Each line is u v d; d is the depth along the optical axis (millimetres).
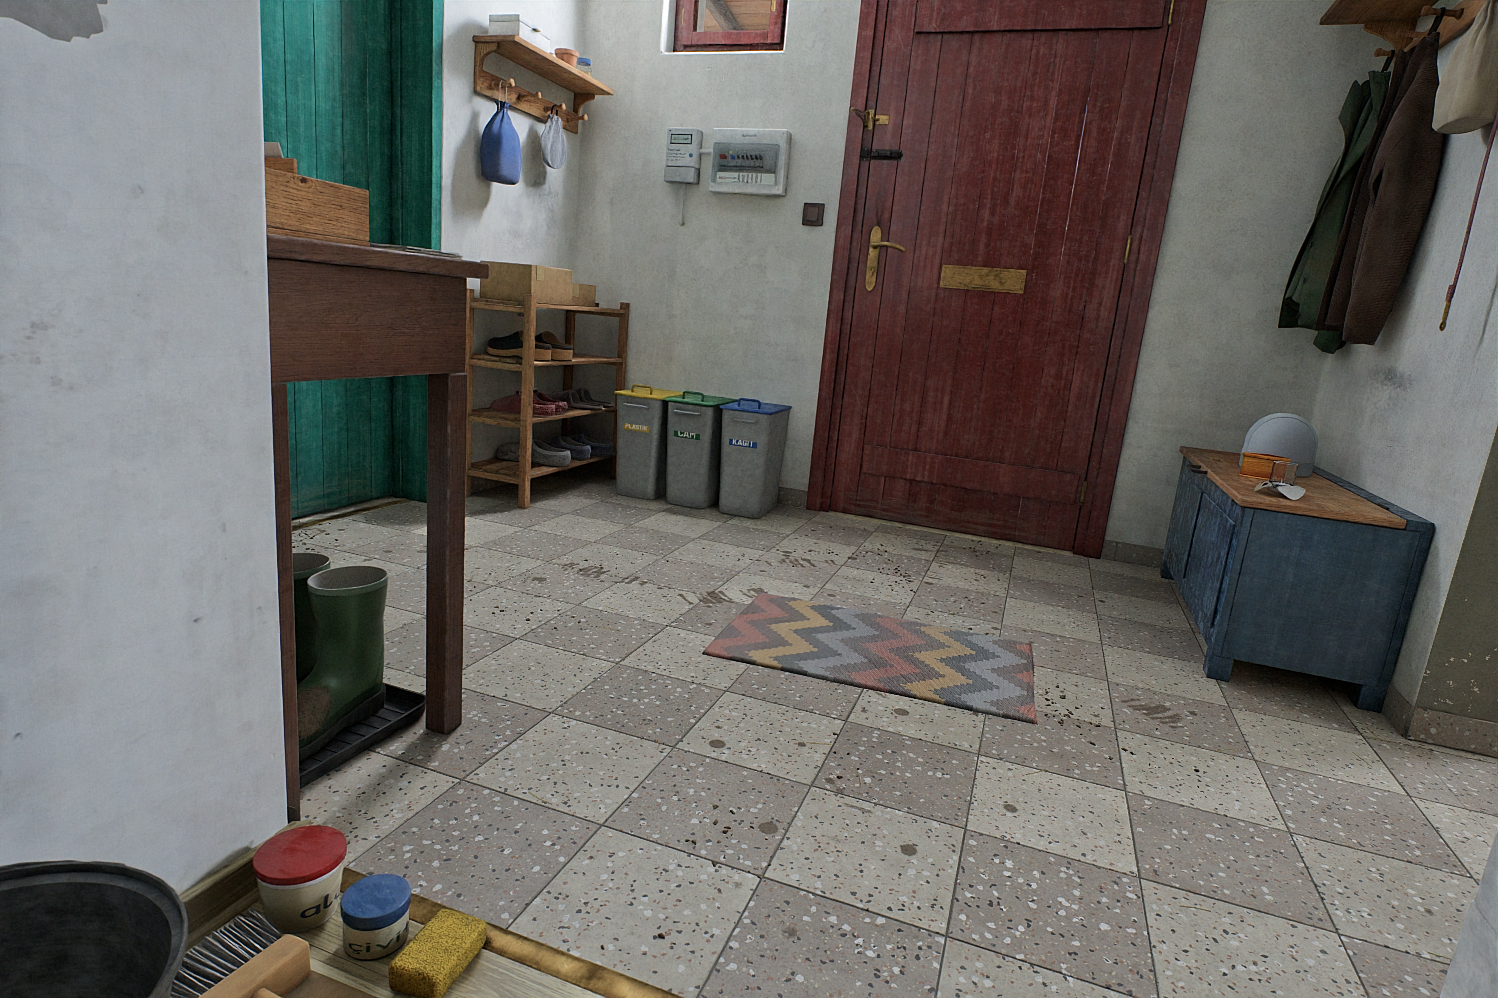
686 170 3215
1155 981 1026
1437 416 1866
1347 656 1882
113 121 753
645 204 3368
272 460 969
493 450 3204
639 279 3434
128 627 840
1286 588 1900
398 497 2939
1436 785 1576
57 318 736
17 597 742
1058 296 2898
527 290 2851
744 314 3305
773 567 2545
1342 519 1832
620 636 1918
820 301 3191
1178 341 2798
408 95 2646
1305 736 1731
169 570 872
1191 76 2641
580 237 3493
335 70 2454
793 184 3149
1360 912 1189
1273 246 2659
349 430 2720
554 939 1002
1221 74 2627
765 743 1502
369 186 2639
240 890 1002
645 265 3415
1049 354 2941
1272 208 2642
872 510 3263
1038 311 2929
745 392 3361
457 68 2702
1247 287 2703
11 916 692
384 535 2505
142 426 821
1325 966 1076
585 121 3393
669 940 1017
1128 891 1188
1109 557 2986
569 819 1233
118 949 708
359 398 2738
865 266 3107
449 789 1282
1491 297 1720
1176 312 2785
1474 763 1680
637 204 3380
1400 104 2080
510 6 2894
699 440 3114
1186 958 1067
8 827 764
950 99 2907
